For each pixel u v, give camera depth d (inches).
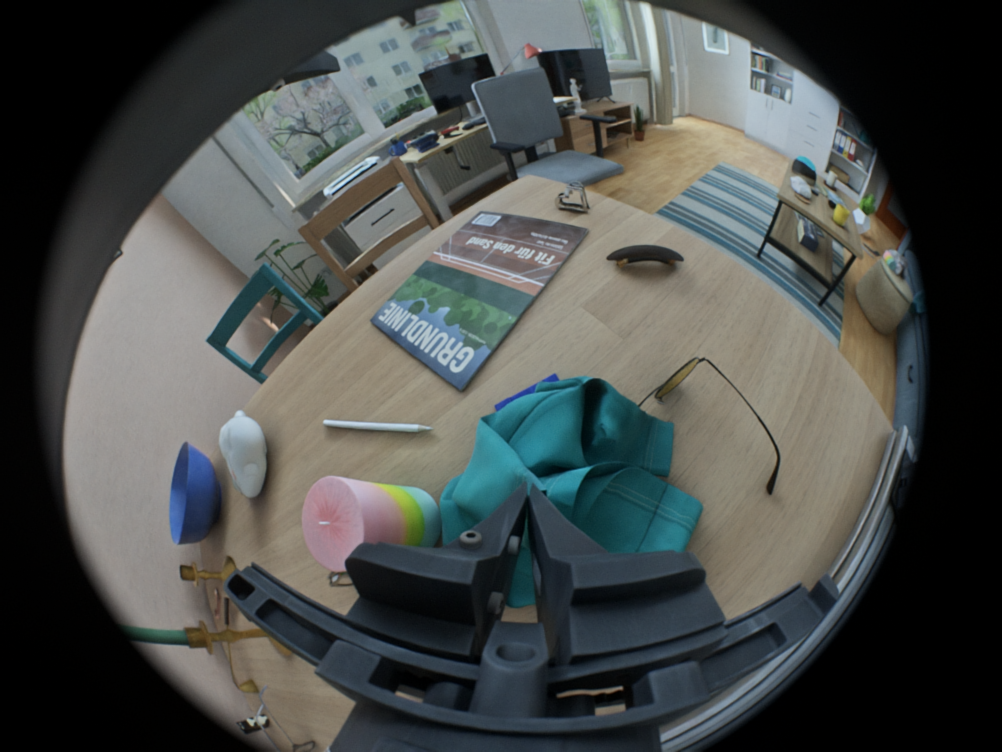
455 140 39.76
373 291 16.40
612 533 5.29
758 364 6.25
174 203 25.71
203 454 12.96
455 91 42.26
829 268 18.95
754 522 4.15
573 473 5.38
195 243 33.03
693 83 61.22
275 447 12.89
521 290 11.54
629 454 6.79
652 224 11.16
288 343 56.67
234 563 9.47
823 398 4.19
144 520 7.30
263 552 9.38
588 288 10.59
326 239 64.03
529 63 46.07
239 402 31.17
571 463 5.71
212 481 12.09
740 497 4.80
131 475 8.21
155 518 8.71
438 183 67.41
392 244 28.74
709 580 3.98
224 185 33.16
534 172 41.18
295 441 12.41
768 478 4.53
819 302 22.72
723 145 58.56
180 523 9.87
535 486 4.04
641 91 64.96
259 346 44.29
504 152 35.39
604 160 36.98
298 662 5.27
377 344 13.51
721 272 8.44
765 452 4.95
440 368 10.96
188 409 20.45
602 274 10.69
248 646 5.70
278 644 5.56
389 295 15.39
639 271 10.08
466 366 10.55
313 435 12.08
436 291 13.57
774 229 28.37
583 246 11.92
